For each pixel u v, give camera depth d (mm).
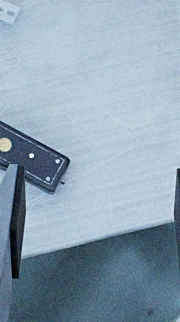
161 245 1498
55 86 604
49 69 605
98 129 603
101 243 1494
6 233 254
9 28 606
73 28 608
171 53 610
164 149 604
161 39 610
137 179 601
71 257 1489
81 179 599
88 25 609
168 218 600
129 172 601
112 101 605
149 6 612
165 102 606
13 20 590
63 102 603
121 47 609
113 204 599
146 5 612
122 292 1488
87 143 602
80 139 602
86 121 603
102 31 609
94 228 597
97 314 1483
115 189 600
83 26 609
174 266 1496
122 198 599
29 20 607
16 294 1480
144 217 599
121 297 1487
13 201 270
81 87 605
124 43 609
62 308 1481
